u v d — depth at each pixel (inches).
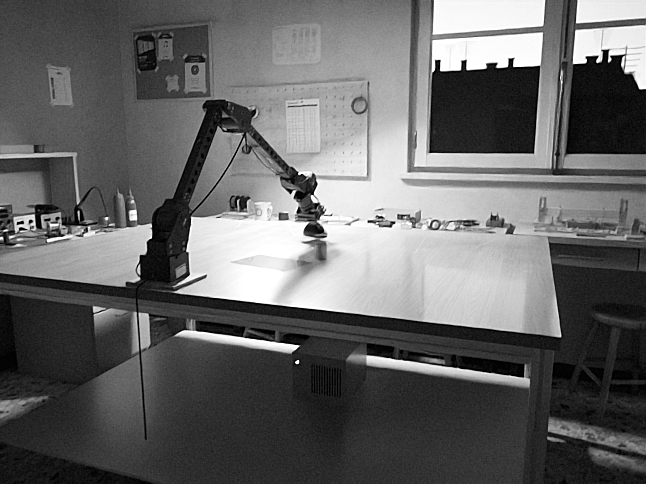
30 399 99.83
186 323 109.68
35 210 109.49
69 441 68.88
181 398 80.42
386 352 121.85
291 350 98.93
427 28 108.82
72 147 125.58
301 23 117.68
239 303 50.54
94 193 132.60
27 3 112.53
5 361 112.97
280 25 119.62
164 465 63.71
